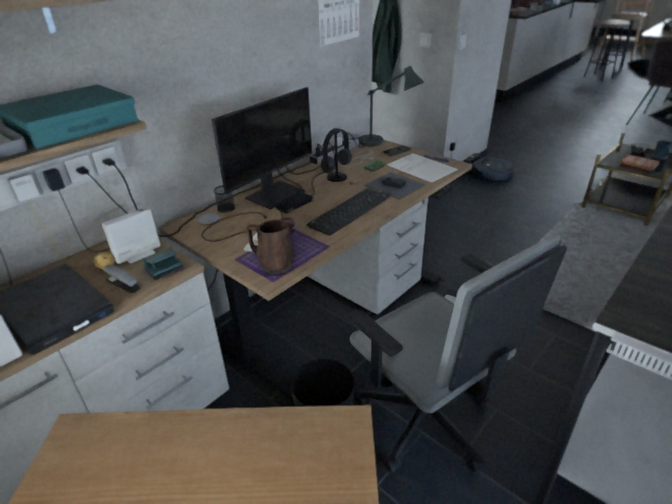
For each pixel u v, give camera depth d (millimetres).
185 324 1816
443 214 3511
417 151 2657
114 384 1675
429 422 2058
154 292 1651
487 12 3502
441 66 3491
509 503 1771
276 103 2080
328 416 1164
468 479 1848
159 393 1846
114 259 1787
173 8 1812
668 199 3552
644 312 1277
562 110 5283
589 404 1843
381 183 2338
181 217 2170
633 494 1560
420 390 1629
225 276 2051
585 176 3944
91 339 1544
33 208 1637
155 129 1928
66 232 1816
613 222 3314
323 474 1044
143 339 1696
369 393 2088
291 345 2458
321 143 2685
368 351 1792
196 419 1170
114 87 1756
